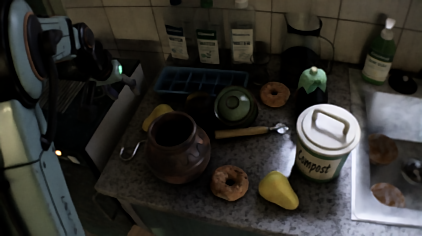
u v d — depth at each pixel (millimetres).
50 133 173
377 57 783
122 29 1098
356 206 609
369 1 757
